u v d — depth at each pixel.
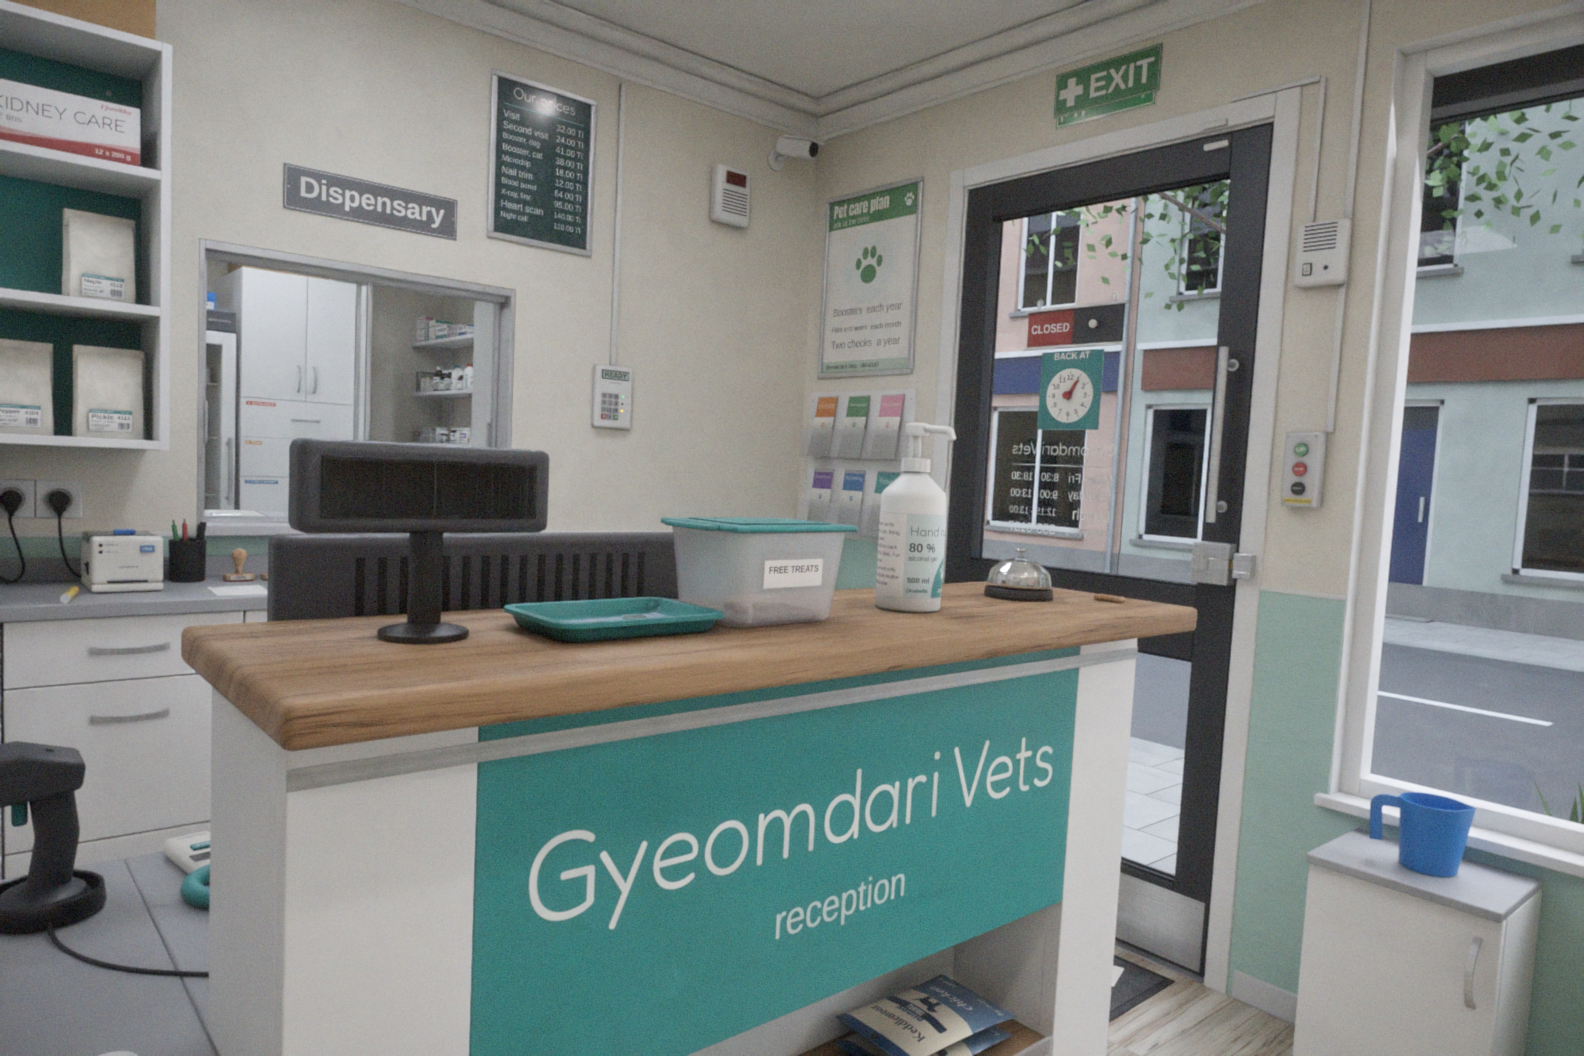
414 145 2.689
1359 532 2.280
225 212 2.418
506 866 0.763
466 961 0.749
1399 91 2.214
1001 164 2.965
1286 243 2.352
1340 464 2.278
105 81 2.236
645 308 3.191
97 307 2.058
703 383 3.360
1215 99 2.490
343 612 0.916
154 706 2.072
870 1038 1.185
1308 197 2.326
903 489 1.098
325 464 0.741
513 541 1.018
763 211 3.460
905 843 1.059
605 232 3.077
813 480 3.584
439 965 0.736
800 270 3.589
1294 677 2.353
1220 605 2.493
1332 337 2.289
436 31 2.701
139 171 2.084
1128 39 2.654
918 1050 1.159
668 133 3.191
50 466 2.240
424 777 0.716
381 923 0.705
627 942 0.841
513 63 2.845
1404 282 2.224
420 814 0.717
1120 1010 2.375
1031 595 1.256
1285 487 2.330
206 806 2.150
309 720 0.596
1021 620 1.087
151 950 0.971
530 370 2.957
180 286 2.371
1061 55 2.800
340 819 0.681
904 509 1.093
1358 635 2.300
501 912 0.764
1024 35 2.808
